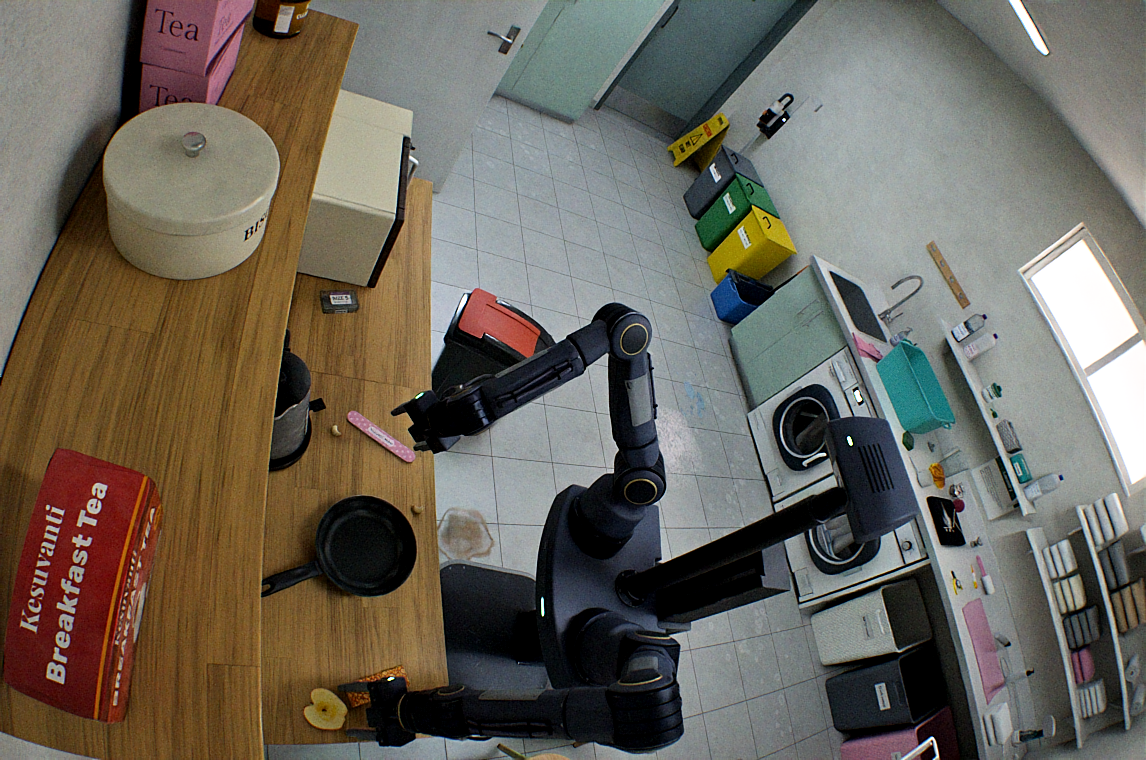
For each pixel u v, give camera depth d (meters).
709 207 4.498
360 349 1.287
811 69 4.130
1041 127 2.497
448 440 1.045
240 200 0.381
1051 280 2.529
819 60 4.061
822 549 2.878
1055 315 2.497
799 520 0.887
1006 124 2.704
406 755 1.612
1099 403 2.212
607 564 1.256
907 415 2.691
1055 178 2.436
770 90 4.521
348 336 1.286
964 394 2.863
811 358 3.189
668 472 2.933
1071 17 1.057
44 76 0.233
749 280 3.979
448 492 2.215
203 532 0.325
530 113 4.087
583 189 3.897
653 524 1.389
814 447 3.280
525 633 1.781
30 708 0.199
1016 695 2.186
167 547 0.306
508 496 2.355
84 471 0.237
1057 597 2.024
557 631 1.107
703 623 2.549
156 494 0.274
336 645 0.939
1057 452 2.337
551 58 3.729
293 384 0.922
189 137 0.360
